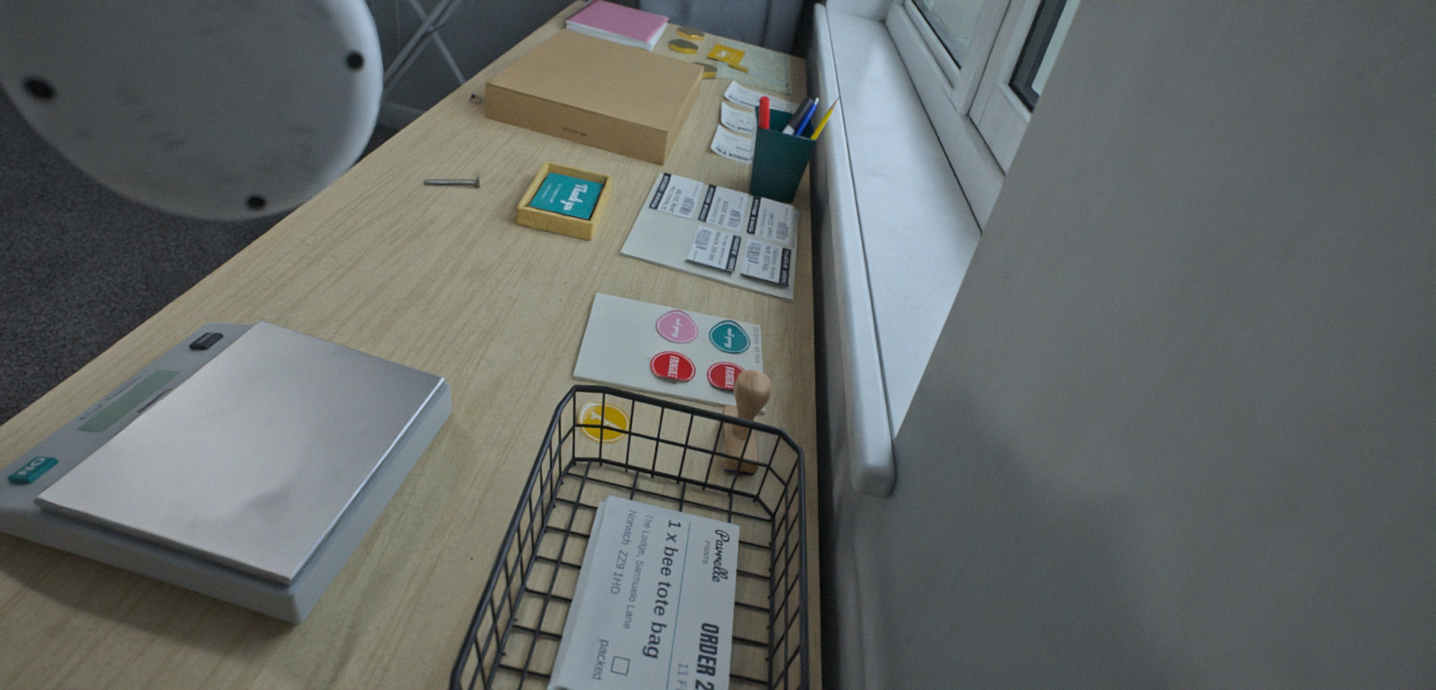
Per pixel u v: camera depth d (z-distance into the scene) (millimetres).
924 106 1112
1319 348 157
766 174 985
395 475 477
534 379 608
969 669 292
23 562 401
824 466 659
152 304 1839
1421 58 147
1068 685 223
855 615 467
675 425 601
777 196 1015
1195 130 215
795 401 660
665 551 489
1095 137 275
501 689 401
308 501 423
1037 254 306
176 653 380
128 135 199
